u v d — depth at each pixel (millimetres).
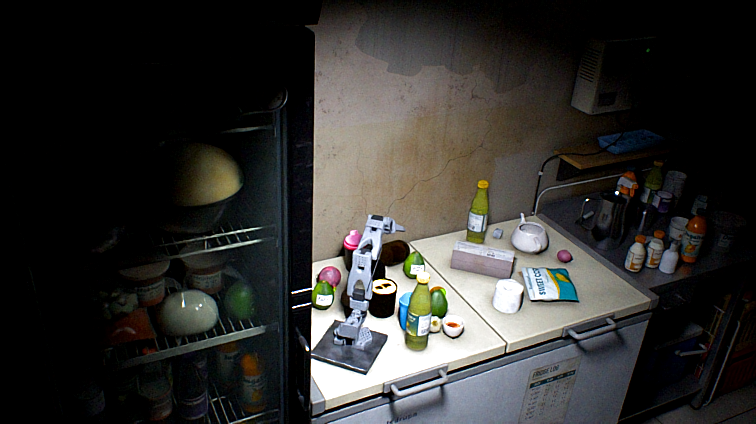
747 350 2969
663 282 2389
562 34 2395
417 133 2306
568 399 2246
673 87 2717
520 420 2173
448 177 2462
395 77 2164
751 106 3087
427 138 2335
